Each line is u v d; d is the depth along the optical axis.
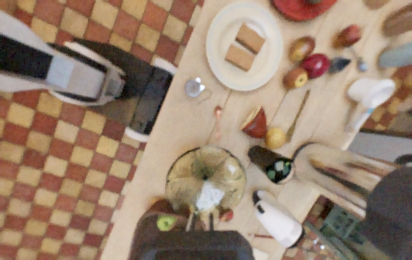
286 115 0.496
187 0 1.039
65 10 0.952
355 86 0.475
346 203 0.349
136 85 0.954
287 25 0.435
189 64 0.418
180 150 0.467
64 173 1.163
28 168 1.116
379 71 0.513
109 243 0.499
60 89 0.417
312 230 1.534
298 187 0.567
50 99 1.043
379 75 0.516
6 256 1.233
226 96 0.452
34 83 0.354
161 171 0.472
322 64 0.401
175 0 1.029
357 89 0.468
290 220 0.376
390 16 0.460
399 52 0.442
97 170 1.197
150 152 0.454
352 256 1.376
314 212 1.639
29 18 0.934
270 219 0.383
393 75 1.418
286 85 0.450
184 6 1.044
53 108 1.057
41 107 1.045
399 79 1.441
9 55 0.326
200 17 0.397
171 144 0.459
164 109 0.434
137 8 1.007
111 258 0.512
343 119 0.532
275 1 0.398
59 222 1.238
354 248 1.431
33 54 0.367
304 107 0.499
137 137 0.996
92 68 0.482
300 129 0.515
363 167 0.334
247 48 0.421
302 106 0.494
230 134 0.480
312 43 0.397
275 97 0.477
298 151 0.513
